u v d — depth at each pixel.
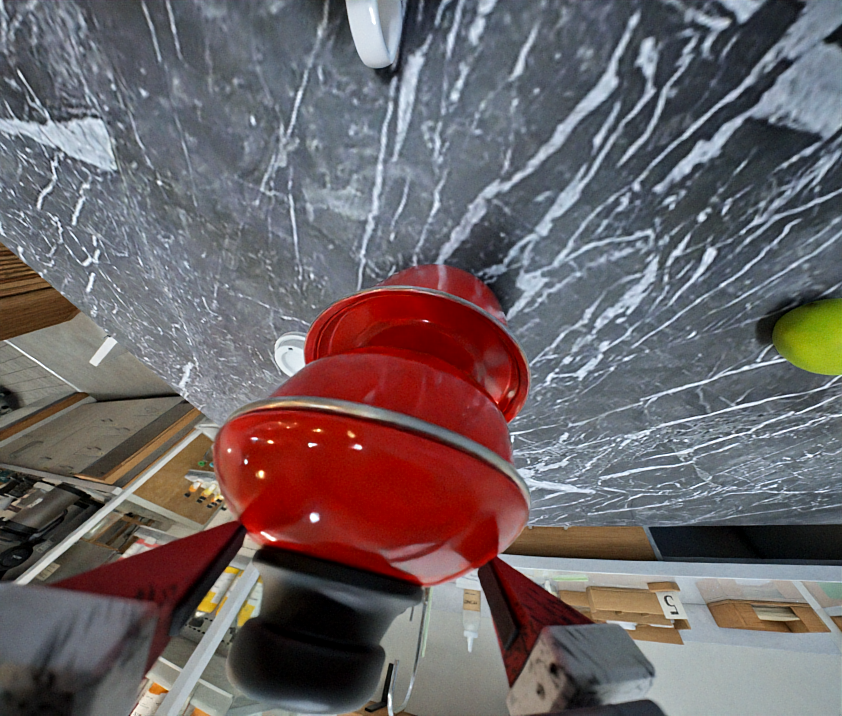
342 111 0.149
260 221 0.205
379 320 0.149
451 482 0.058
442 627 0.802
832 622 0.576
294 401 0.063
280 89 0.144
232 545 0.059
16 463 1.495
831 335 0.148
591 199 0.162
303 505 0.055
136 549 0.854
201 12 0.123
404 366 0.086
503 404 0.172
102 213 0.217
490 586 0.073
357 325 0.154
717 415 0.271
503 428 0.093
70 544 0.733
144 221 0.217
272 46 0.131
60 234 0.240
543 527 0.634
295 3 0.118
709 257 0.171
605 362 0.248
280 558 0.058
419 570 0.061
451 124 0.147
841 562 0.422
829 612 0.584
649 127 0.132
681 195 0.151
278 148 0.167
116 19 0.128
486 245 0.195
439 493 0.057
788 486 0.347
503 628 0.061
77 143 0.178
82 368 2.060
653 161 0.142
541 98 0.132
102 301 0.300
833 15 0.093
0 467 1.475
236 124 0.160
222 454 0.066
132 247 0.239
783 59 0.105
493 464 0.066
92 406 2.219
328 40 0.127
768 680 0.532
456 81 0.133
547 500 0.476
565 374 0.265
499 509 0.064
